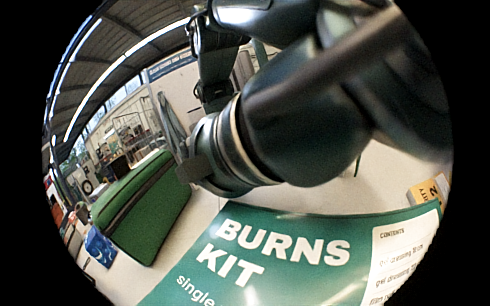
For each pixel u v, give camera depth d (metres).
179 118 1.368
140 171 0.146
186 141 0.148
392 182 0.110
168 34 2.002
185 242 0.147
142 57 2.338
